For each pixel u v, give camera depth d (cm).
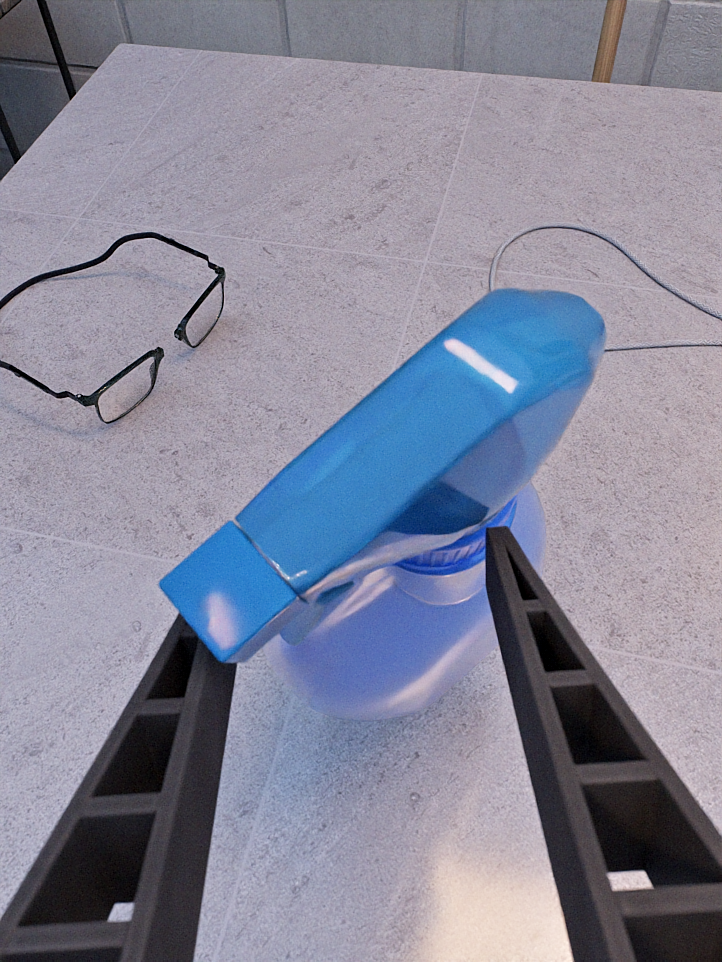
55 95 157.8
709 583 44.1
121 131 74.6
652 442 50.2
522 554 13.5
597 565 45.1
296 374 54.9
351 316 58.2
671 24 119.5
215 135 73.6
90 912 9.9
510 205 65.4
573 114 73.3
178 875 9.4
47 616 44.5
